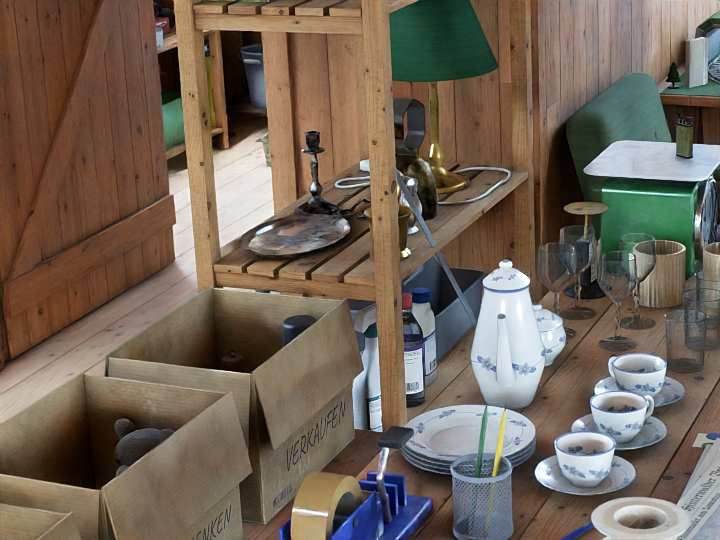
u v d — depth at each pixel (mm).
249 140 7720
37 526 2469
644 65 4945
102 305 5608
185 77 3333
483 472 2420
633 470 2401
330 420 3248
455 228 3599
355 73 4117
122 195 5654
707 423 2591
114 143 5581
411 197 3346
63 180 5322
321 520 2090
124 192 5664
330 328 3199
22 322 5179
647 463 2465
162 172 5884
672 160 3260
